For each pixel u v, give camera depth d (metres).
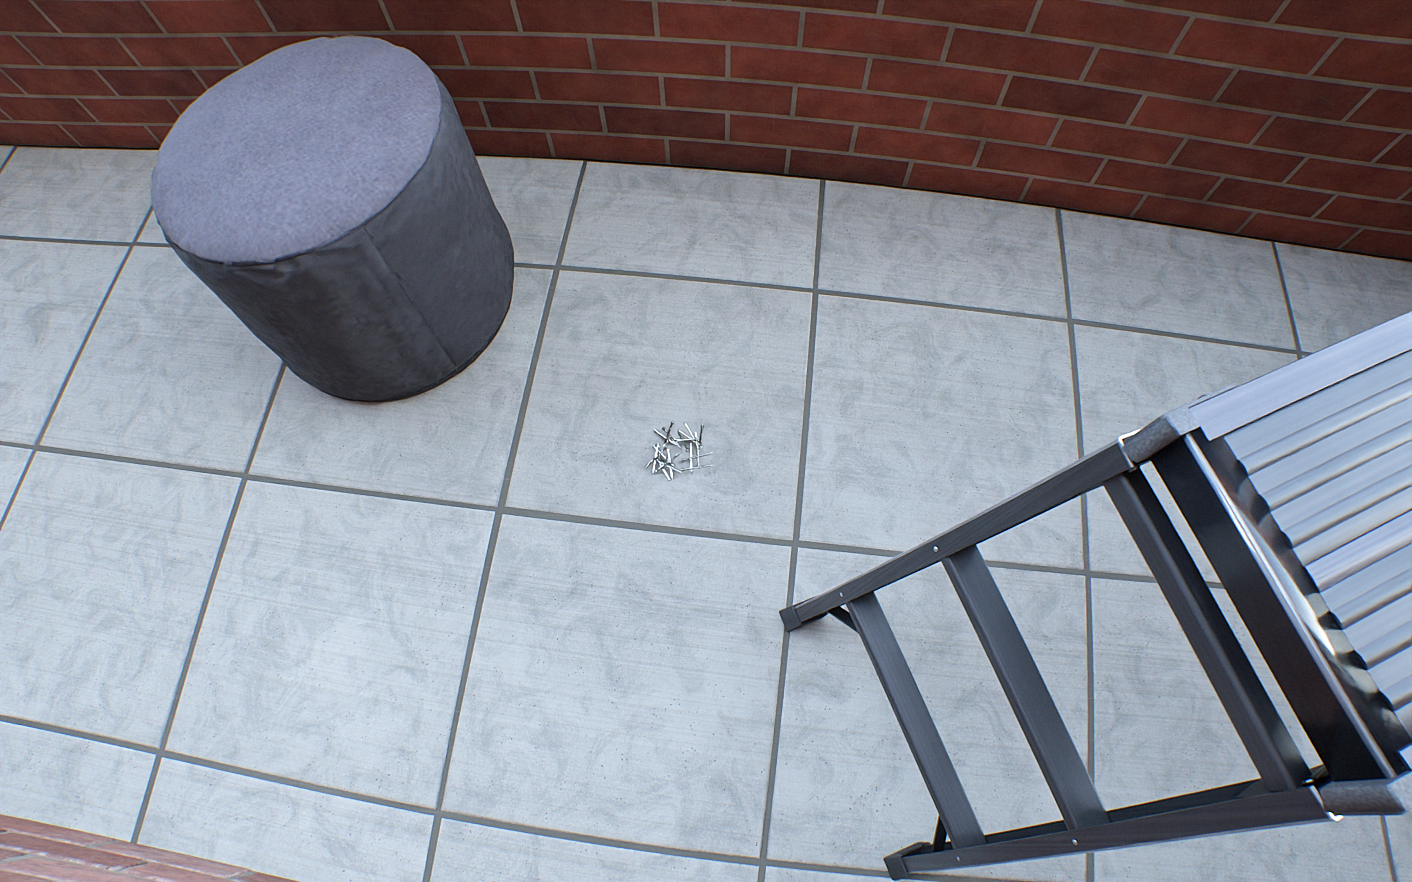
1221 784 0.990
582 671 1.082
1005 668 0.689
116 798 1.014
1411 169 1.132
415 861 0.984
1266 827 0.454
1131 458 0.500
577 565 1.142
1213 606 0.489
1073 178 1.300
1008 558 1.129
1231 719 0.473
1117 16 0.986
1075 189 1.325
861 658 1.079
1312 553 0.432
